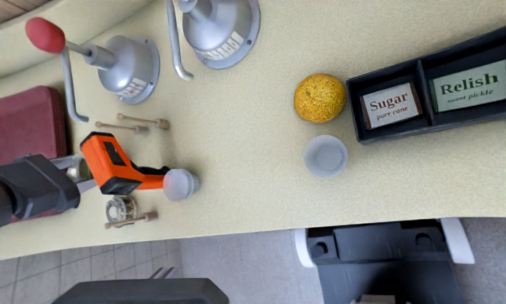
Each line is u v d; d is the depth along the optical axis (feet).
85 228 2.239
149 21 1.989
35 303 3.547
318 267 3.767
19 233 2.614
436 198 1.167
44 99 2.416
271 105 1.527
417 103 1.155
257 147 1.558
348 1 1.359
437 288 3.169
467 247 2.997
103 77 1.897
